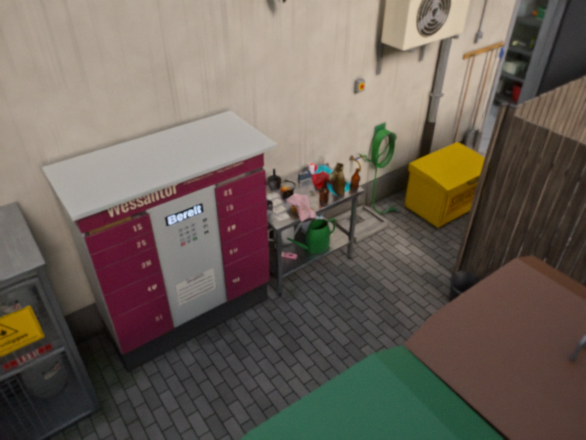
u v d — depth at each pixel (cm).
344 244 498.2
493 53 572.1
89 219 314.3
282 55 410.0
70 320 418.9
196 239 375.9
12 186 335.3
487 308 259.7
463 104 589.5
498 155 406.2
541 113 421.8
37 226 360.2
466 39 542.0
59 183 320.7
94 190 314.0
